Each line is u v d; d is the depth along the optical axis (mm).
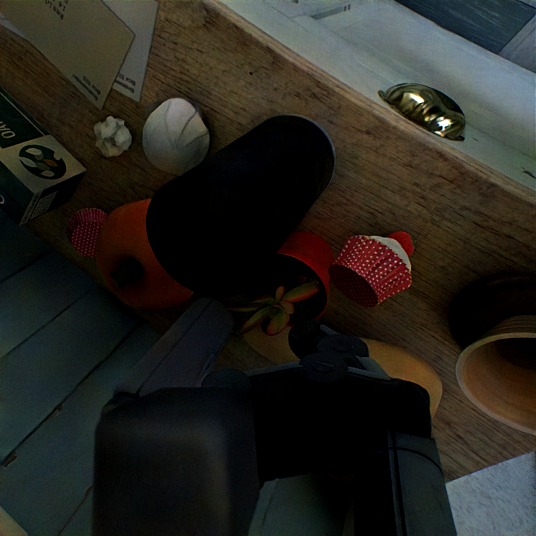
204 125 488
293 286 462
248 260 393
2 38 603
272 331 412
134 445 55
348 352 175
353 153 445
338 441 156
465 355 382
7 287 669
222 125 499
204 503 52
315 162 405
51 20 547
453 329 452
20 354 607
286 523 597
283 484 630
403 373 455
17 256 714
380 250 419
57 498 515
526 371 414
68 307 689
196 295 639
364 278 415
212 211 439
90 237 611
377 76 573
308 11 676
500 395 403
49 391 588
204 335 563
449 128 492
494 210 412
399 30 847
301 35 572
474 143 517
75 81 569
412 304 486
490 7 1053
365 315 519
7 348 606
